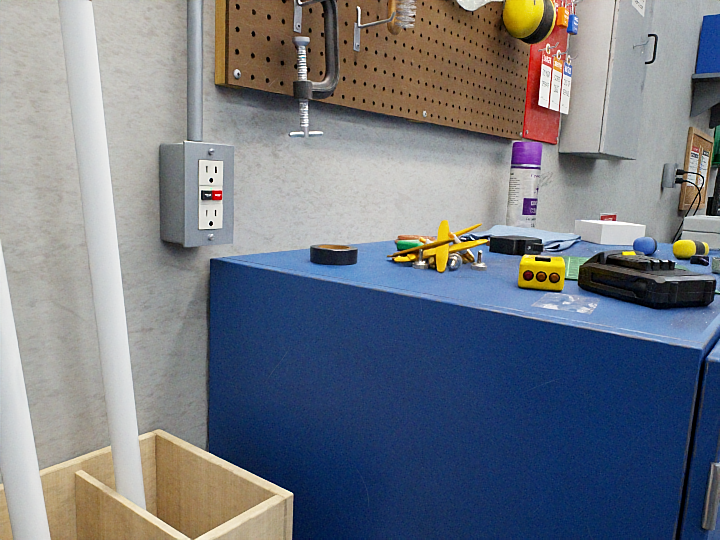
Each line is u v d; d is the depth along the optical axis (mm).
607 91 1584
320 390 651
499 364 519
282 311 675
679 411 436
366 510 628
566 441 490
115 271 542
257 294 697
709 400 425
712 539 479
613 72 1583
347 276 655
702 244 990
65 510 623
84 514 621
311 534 682
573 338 478
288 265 714
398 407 590
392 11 883
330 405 644
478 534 549
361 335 609
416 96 1030
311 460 670
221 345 746
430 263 738
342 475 644
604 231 1157
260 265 704
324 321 638
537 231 1222
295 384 674
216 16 710
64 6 483
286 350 677
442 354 553
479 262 747
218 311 743
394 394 591
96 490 600
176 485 687
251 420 726
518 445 516
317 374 652
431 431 569
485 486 539
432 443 570
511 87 1325
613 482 470
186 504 679
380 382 600
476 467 543
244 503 616
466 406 543
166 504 704
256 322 703
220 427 764
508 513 528
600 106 1599
